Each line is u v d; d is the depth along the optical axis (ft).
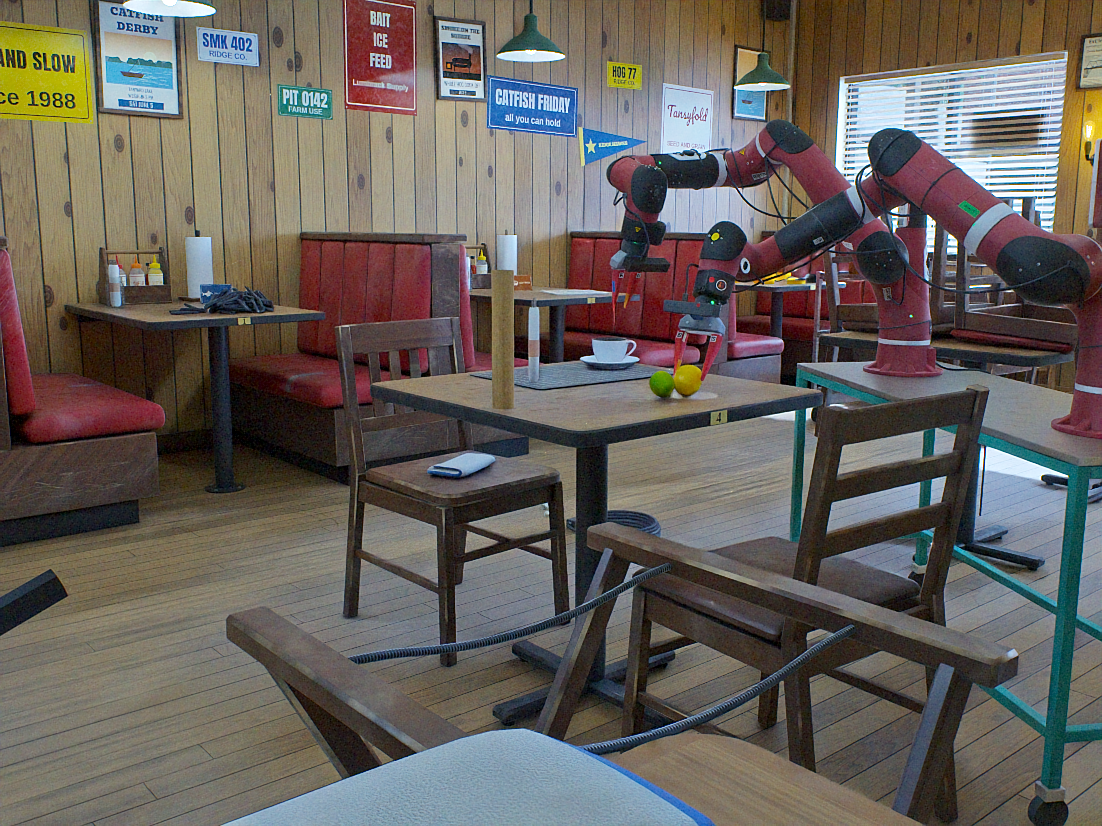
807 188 8.768
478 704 8.180
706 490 14.747
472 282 19.428
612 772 1.026
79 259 15.662
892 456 16.954
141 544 12.173
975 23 21.977
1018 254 6.367
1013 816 6.668
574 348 19.524
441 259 15.272
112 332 16.111
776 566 6.833
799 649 5.766
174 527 12.853
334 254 16.936
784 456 16.918
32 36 14.855
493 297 6.901
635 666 6.864
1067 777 7.141
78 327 15.782
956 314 11.014
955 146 22.762
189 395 17.022
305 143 17.731
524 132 20.662
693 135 23.724
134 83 15.801
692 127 23.669
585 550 8.086
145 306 15.244
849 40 24.277
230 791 6.917
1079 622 8.186
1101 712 8.094
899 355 9.314
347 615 9.962
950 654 2.786
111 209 15.860
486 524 13.042
